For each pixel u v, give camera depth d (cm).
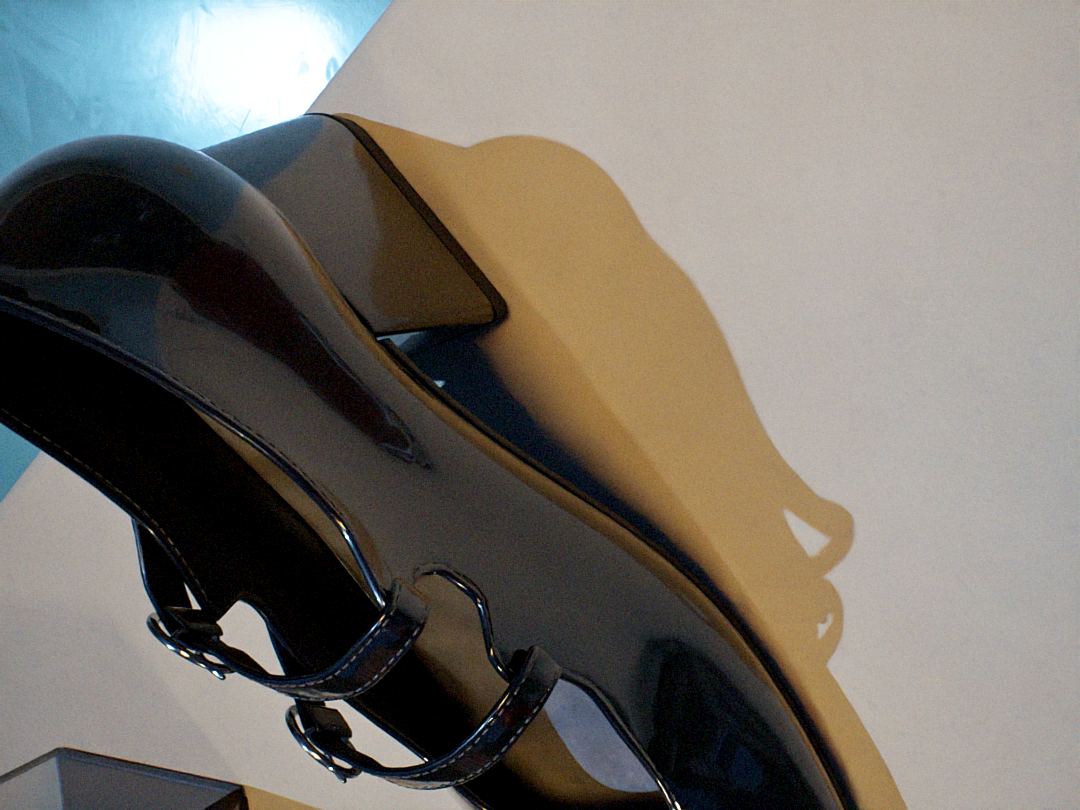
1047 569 27.9
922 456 28.6
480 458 27.8
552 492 28.7
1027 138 26.6
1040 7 26.0
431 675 33.9
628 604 28.4
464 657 33.3
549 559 27.7
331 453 25.7
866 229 28.3
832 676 30.5
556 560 27.8
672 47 29.5
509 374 32.9
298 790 38.5
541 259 31.9
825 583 30.1
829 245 28.7
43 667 42.5
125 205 25.0
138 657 40.5
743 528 30.8
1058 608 27.9
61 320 23.3
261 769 39.0
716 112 29.3
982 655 28.8
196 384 24.2
